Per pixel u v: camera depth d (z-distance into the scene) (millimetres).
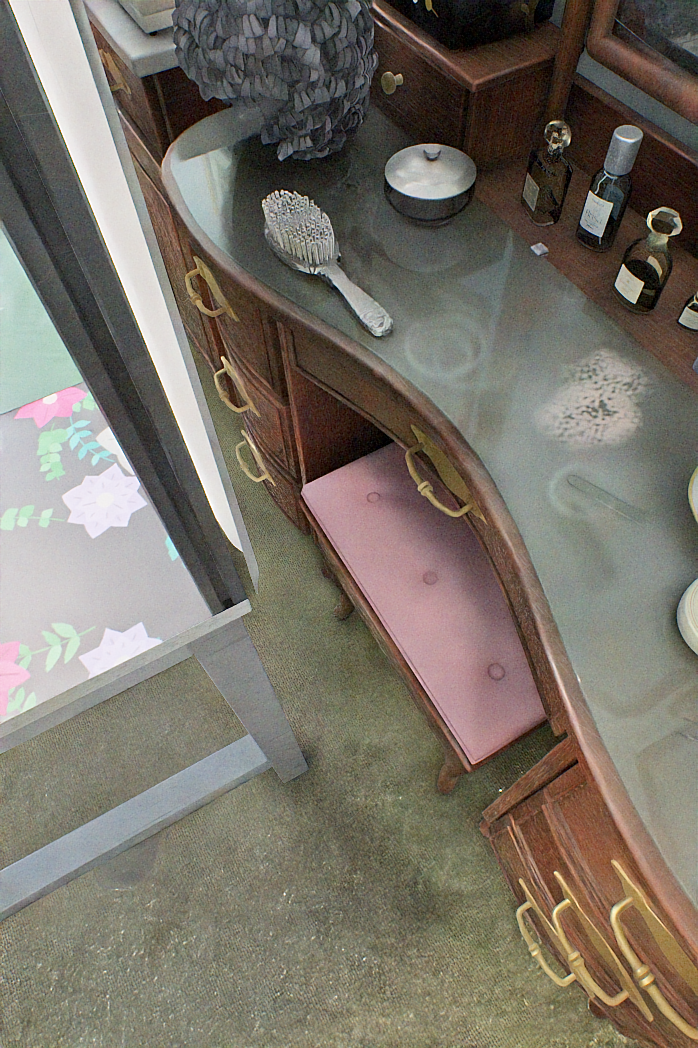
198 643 552
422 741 1191
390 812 1133
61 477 575
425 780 1157
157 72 866
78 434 599
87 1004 1010
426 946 1034
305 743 1196
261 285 700
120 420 307
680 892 409
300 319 674
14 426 606
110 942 1050
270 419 960
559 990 1001
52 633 502
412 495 913
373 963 1025
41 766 1190
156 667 548
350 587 971
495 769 1163
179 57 691
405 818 1128
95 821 933
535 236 726
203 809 1145
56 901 1081
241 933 1051
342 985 1012
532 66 704
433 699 790
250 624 1315
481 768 1165
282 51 647
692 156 653
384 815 1131
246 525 1430
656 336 646
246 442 1195
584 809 541
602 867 545
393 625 831
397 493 918
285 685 1250
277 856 1104
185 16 654
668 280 685
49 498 564
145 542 540
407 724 1207
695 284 681
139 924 1061
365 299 659
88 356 272
